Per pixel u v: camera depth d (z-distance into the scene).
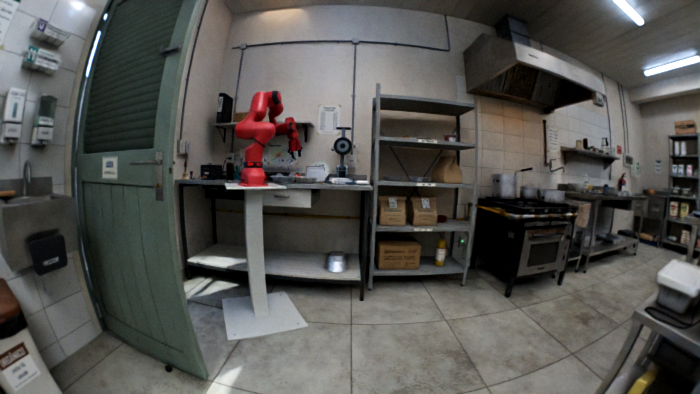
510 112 2.272
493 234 2.013
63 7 0.342
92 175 0.715
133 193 0.713
